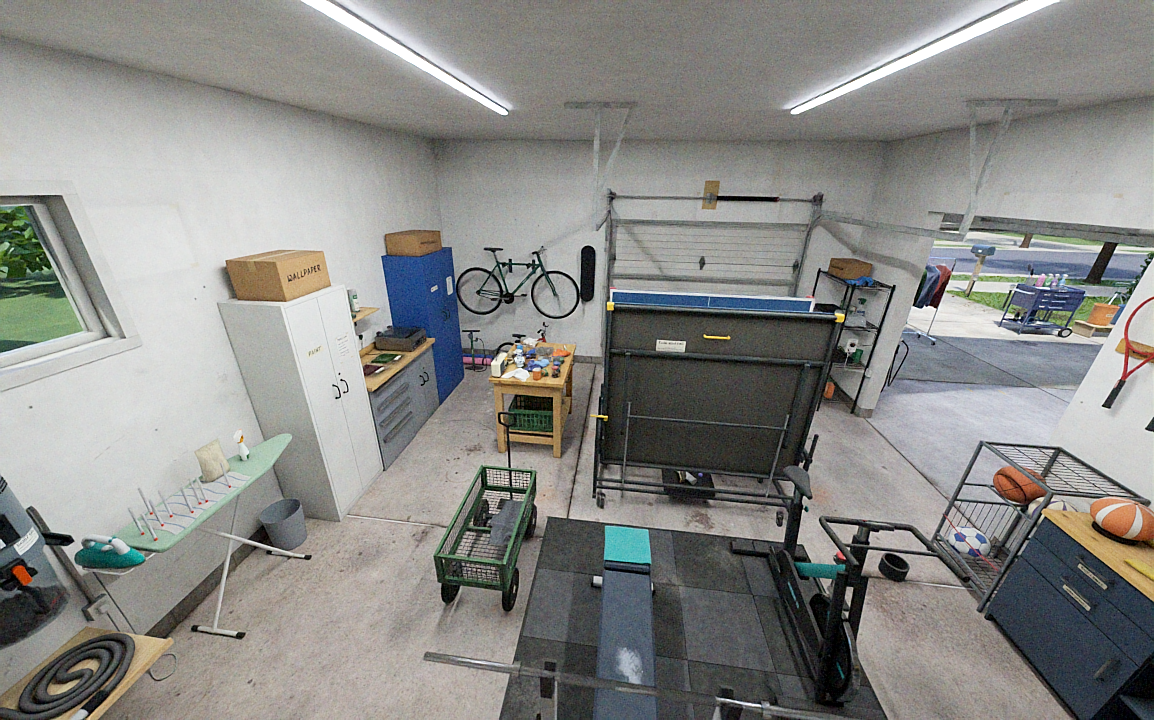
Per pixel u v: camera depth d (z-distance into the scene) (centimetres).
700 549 301.6
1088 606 200.9
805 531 319.8
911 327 803.2
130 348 211.3
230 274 253.9
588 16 134.1
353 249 381.9
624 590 221.8
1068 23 133.1
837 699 197.3
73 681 179.0
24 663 180.6
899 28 139.6
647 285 551.3
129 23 147.0
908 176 421.0
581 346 605.5
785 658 232.5
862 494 359.8
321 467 299.9
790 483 371.7
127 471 214.4
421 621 249.4
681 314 273.5
